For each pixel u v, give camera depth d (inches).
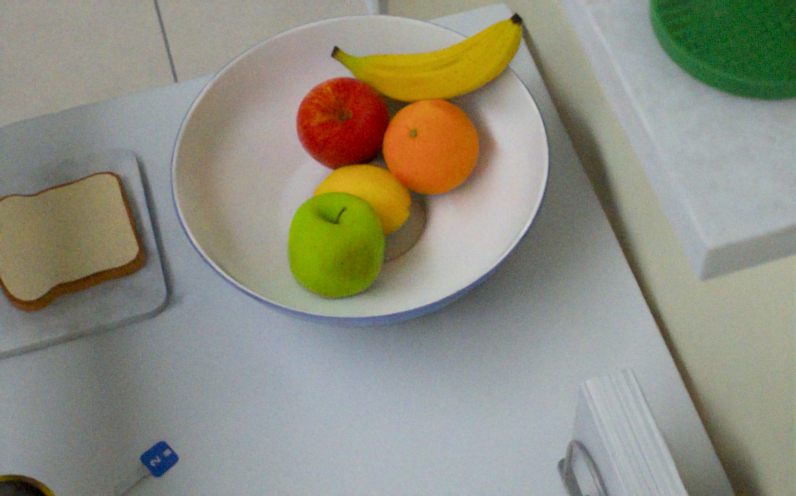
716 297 36.68
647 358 40.40
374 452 38.91
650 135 18.64
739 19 19.62
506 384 40.03
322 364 40.57
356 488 38.30
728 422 38.47
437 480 38.37
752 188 18.06
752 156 18.36
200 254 38.45
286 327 41.33
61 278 41.43
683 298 39.50
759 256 18.09
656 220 40.05
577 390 39.86
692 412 39.36
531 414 39.46
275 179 43.25
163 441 39.18
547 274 42.16
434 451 38.88
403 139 41.03
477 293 41.84
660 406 39.49
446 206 42.79
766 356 34.18
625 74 19.24
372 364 40.53
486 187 42.32
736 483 39.22
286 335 41.17
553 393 39.82
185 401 39.99
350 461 38.77
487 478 38.36
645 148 18.93
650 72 19.25
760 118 18.73
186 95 46.65
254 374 40.44
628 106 19.18
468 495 38.09
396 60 42.82
